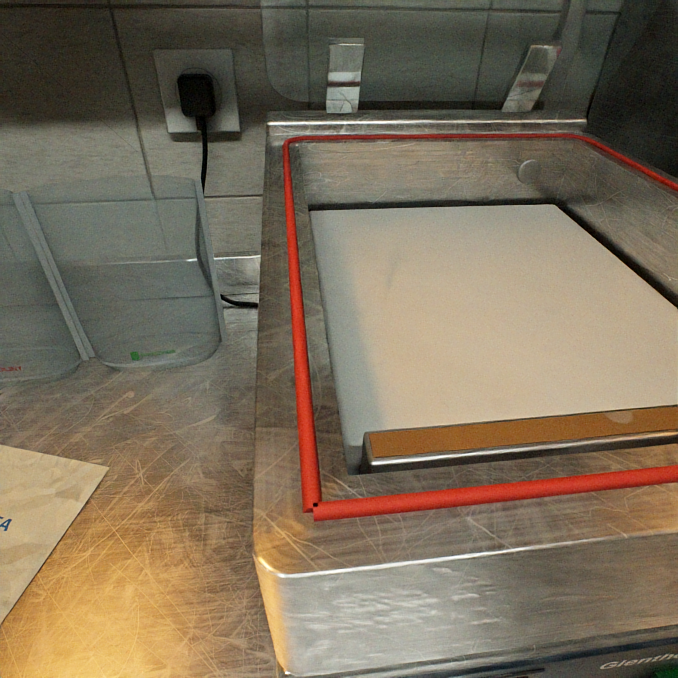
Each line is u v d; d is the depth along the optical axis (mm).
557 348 291
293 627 142
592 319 316
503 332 303
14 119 514
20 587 345
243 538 383
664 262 349
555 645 188
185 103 492
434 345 291
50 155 542
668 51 456
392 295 334
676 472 144
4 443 452
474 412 247
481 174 457
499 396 257
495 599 146
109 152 548
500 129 461
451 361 279
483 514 134
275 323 205
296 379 176
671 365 280
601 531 131
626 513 135
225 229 627
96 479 421
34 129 523
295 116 445
